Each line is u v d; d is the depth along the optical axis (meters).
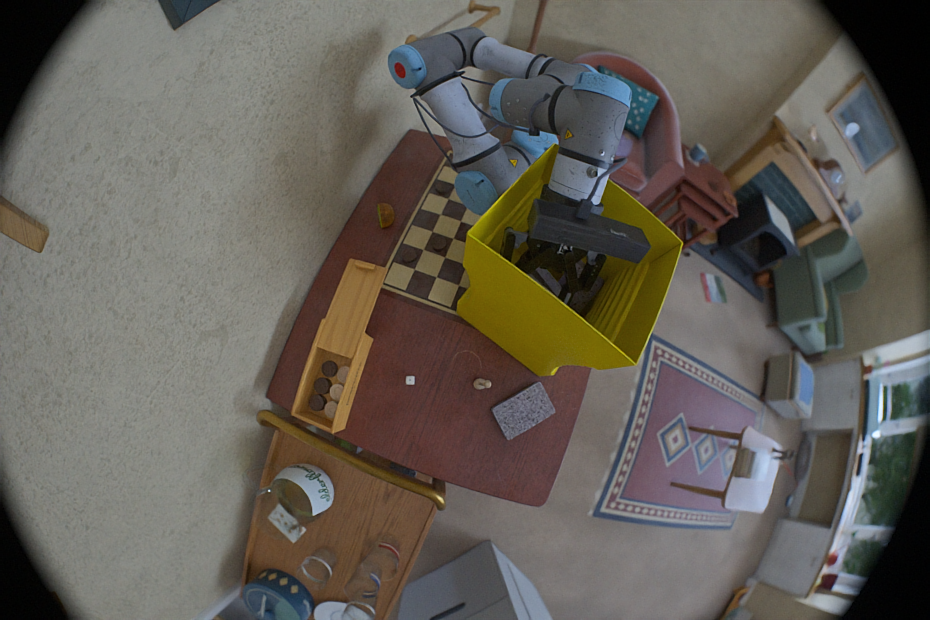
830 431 0.848
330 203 0.517
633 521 1.090
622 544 1.059
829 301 0.958
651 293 0.302
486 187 0.414
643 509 1.106
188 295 0.261
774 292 1.511
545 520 1.102
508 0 0.799
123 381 0.173
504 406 0.503
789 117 0.497
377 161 0.621
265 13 0.148
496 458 0.497
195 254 0.254
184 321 0.264
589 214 0.234
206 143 0.200
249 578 0.413
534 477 0.490
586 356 0.311
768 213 0.938
